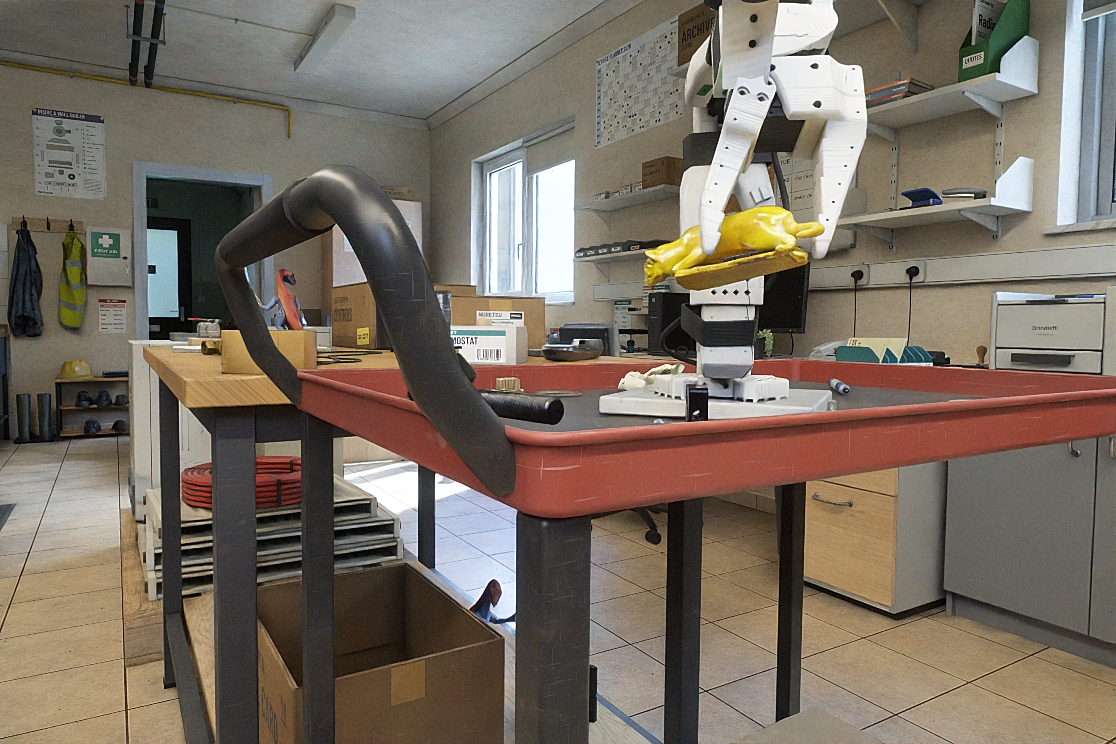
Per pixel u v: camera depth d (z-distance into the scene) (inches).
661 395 24.10
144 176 228.86
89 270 218.27
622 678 71.43
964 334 104.56
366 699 37.58
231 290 23.86
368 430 18.66
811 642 80.05
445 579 78.36
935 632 83.02
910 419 16.08
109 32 194.40
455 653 40.19
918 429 16.25
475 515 132.65
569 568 11.83
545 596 11.63
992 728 63.05
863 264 116.64
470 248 248.16
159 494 91.44
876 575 86.38
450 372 11.15
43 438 209.04
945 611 89.27
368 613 53.41
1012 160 98.56
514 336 39.92
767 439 13.75
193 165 236.24
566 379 32.71
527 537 11.96
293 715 35.71
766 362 39.32
